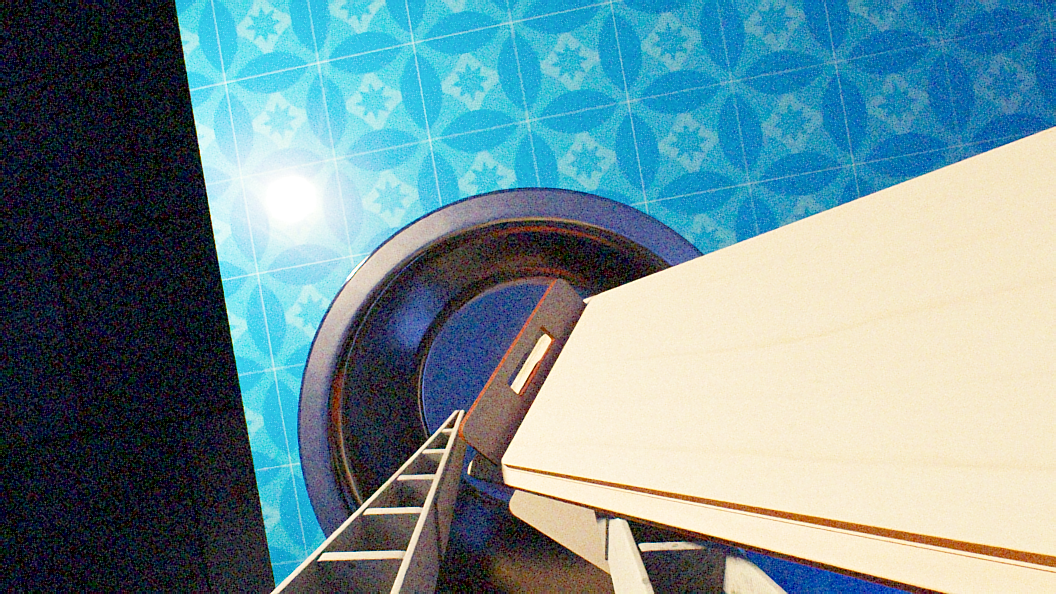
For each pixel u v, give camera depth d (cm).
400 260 23.4
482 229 23.5
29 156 122.0
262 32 34.0
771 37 32.0
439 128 33.4
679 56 32.4
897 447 6.0
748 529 7.0
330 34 33.7
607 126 32.7
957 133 31.4
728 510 7.5
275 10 33.9
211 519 120.2
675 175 32.5
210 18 34.2
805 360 8.2
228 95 34.2
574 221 22.9
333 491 23.7
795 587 32.3
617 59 32.6
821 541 6.2
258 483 34.4
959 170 8.7
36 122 121.8
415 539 9.3
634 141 32.6
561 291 18.2
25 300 122.3
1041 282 6.2
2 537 123.5
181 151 119.5
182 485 120.6
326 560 8.8
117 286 121.0
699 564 8.9
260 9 34.0
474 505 32.1
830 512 6.1
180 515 120.7
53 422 122.5
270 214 34.1
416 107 33.4
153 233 120.4
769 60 32.0
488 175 33.2
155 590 121.4
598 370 13.7
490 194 23.1
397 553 8.9
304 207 34.0
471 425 14.4
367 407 27.0
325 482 23.7
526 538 30.3
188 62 34.4
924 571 5.2
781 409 7.8
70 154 121.4
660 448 9.4
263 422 34.3
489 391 15.1
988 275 6.8
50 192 121.8
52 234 121.8
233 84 34.2
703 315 11.6
